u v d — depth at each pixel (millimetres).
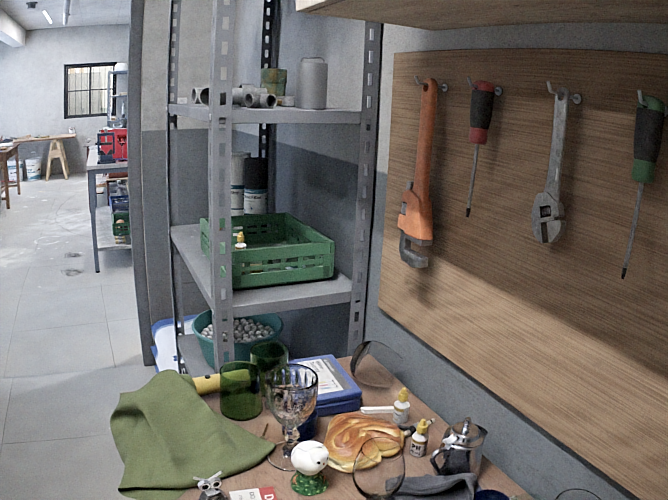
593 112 586
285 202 1683
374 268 1186
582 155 614
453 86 845
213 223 1011
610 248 586
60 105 8013
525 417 760
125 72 7841
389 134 1074
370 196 1145
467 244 859
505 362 787
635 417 548
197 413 861
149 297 2380
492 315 812
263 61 1660
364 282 1203
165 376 917
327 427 911
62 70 7842
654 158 474
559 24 623
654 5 402
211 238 1033
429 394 1015
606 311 597
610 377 590
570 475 664
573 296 650
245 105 1068
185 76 2159
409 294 1039
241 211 1553
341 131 1275
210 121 978
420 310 1006
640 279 544
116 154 3874
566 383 665
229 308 1077
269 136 1741
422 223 886
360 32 1137
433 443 866
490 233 803
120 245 3823
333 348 1435
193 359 1647
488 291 818
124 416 881
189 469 751
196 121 2242
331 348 1448
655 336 524
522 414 767
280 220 1488
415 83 947
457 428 754
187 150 2263
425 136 863
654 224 519
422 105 863
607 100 561
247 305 1097
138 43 2067
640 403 542
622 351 572
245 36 1967
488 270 814
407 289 1044
